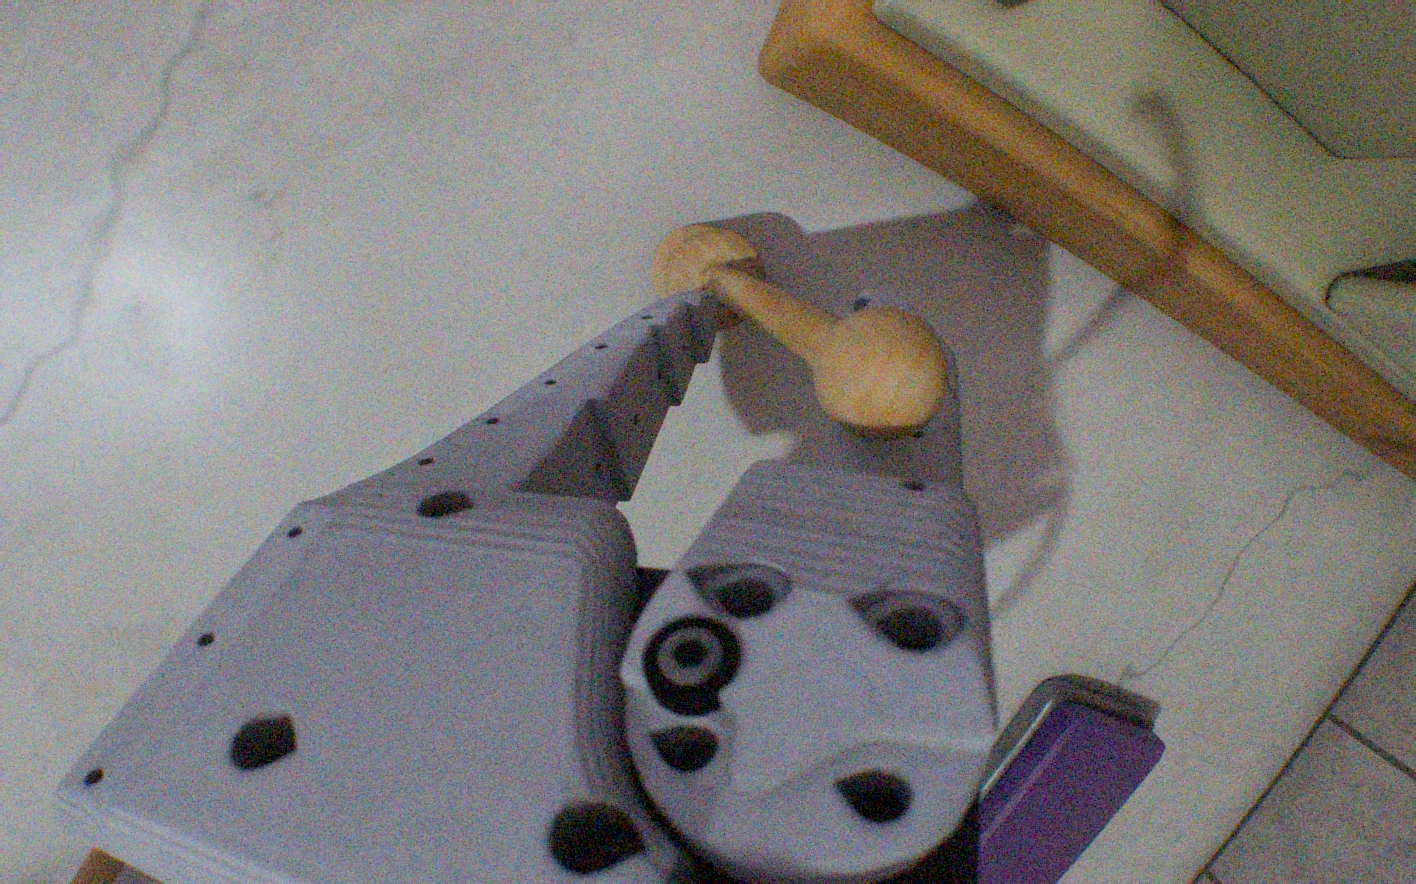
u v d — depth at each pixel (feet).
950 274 0.567
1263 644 0.848
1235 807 0.987
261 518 0.516
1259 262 0.419
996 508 0.661
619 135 0.478
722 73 0.477
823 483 0.167
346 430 0.508
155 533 0.501
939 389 0.194
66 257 0.422
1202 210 0.391
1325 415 0.682
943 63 0.365
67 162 0.403
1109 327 0.619
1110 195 0.414
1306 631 0.863
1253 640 0.839
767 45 0.449
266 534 0.521
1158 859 0.986
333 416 0.503
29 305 0.426
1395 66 0.286
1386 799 0.840
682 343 0.349
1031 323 0.599
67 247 0.420
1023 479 0.656
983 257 0.568
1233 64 0.358
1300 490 0.759
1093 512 0.692
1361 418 0.607
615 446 0.292
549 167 0.476
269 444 0.498
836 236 0.537
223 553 0.519
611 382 0.288
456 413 0.523
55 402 0.451
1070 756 0.728
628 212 0.499
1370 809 0.853
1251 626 0.827
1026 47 0.332
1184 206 0.393
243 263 0.451
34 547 0.482
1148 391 0.654
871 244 0.545
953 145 0.434
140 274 0.437
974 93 0.374
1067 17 0.331
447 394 0.516
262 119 0.423
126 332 0.448
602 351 0.311
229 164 0.427
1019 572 0.697
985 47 0.330
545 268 0.500
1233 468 0.719
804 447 0.594
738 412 0.571
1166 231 0.431
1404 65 0.282
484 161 0.465
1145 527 0.717
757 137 0.498
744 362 0.557
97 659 0.524
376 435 0.515
